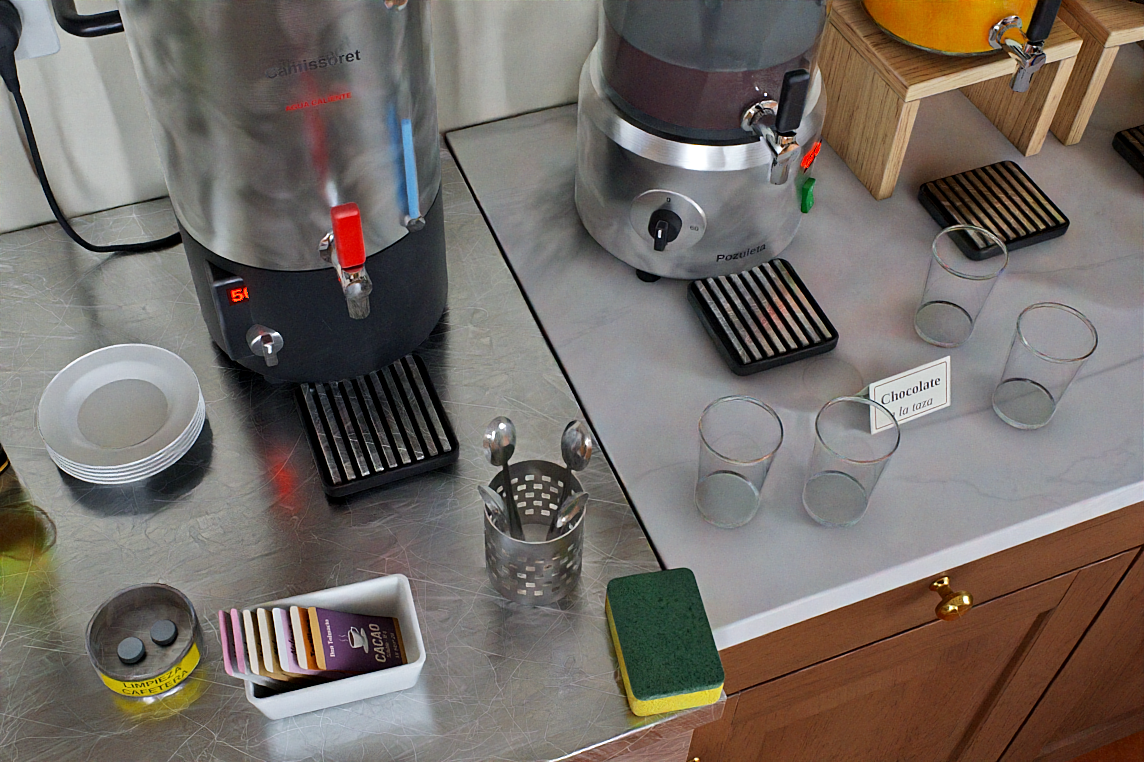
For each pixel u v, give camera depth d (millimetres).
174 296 1148
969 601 1092
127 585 964
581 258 1192
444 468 1039
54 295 1145
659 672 896
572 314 1148
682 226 1101
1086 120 1290
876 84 1192
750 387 1101
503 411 1077
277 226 930
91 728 893
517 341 1126
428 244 1031
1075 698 1543
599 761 919
